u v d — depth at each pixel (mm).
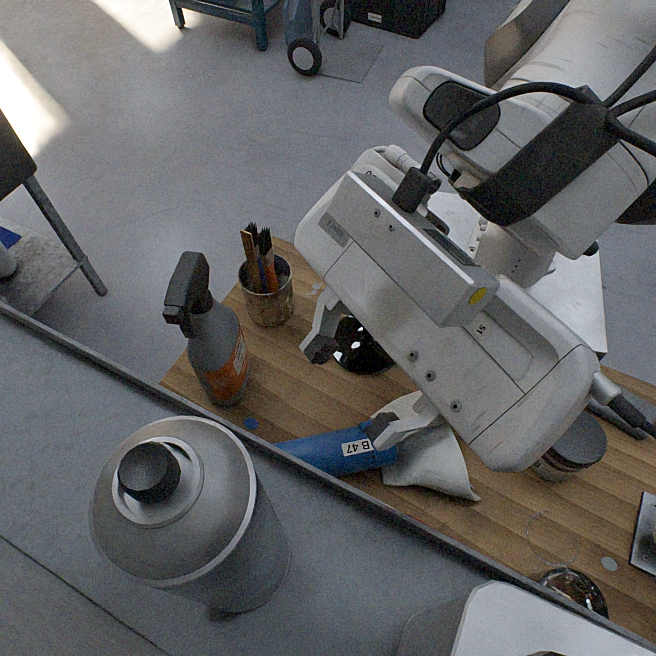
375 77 2771
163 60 2919
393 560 331
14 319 443
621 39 210
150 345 1868
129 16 3211
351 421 735
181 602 321
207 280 592
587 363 219
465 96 220
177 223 2204
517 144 222
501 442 239
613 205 232
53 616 238
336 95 2689
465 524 654
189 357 649
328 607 317
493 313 249
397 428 282
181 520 173
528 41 267
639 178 227
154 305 1967
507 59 289
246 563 214
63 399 400
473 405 250
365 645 306
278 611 316
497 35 295
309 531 342
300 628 311
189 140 2514
